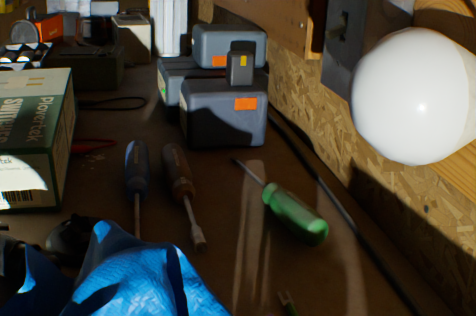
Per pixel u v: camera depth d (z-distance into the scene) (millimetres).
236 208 471
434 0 320
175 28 1053
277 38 661
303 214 407
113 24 1039
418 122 168
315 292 359
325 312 338
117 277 257
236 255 399
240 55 578
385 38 184
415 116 167
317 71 588
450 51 168
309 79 616
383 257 405
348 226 450
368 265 393
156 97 785
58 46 1142
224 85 599
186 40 1262
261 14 729
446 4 307
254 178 509
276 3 655
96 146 573
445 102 164
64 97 494
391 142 179
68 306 255
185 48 1128
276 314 335
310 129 623
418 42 171
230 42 679
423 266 384
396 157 186
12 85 502
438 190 361
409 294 347
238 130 592
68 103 525
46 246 380
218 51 679
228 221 448
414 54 168
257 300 348
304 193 507
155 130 649
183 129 608
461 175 306
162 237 416
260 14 734
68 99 526
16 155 399
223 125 584
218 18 1163
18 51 1024
